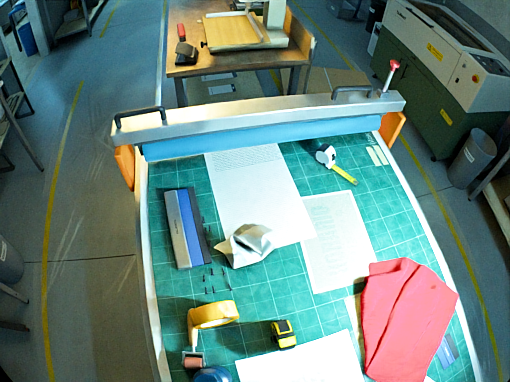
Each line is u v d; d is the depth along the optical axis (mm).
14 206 1684
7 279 1247
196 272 740
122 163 823
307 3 4136
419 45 2029
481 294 1500
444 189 2065
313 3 4166
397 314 669
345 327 664
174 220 811
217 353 610
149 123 808
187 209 843
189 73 1296
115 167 1996
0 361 924
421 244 818
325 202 898
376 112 973
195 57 1319
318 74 2657
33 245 1532
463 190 2070
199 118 830
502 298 1454
